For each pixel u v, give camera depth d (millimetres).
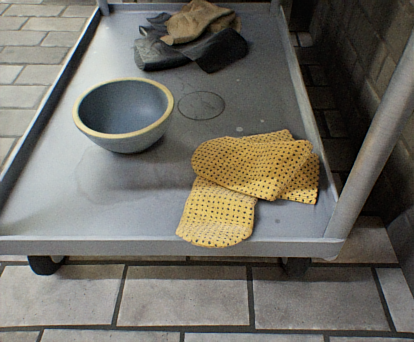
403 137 568
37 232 451
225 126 593
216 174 494
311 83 952
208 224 441
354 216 381
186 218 452
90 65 731
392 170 597
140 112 588
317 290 553
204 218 451
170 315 529
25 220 464
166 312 532
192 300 544
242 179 484
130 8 900
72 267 584
